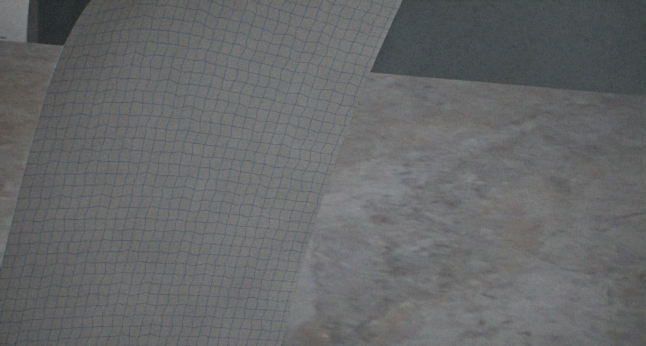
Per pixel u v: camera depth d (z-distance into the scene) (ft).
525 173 3.225
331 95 1.996
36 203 1.835
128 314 2.012
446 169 3.203
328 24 1.930
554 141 3.443
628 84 5.836
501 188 3.127
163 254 2.006
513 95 3.747
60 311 1.937
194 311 2.071
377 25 1.945
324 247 2.756
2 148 3.075
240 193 2.028
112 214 1.928
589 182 3.210
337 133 2.033
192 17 1.873
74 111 1.812
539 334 2.502
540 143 3.420
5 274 1.850
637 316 2.603
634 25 5.738
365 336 2.436
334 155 2.051
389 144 3.318
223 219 2.034
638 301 2.662
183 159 1.961
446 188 3.097
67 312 1.946
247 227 2.057
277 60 1.945
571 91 3.825
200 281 2.057
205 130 1.960
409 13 5.715
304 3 1.904
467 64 5.800
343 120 2.024
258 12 1.898
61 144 1.821
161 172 1.950
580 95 3.800
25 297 1.889
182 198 1.986
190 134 1.951
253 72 1.945
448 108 3.599
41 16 5.714
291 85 1.972
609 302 2.647
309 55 1.952
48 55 3.698
